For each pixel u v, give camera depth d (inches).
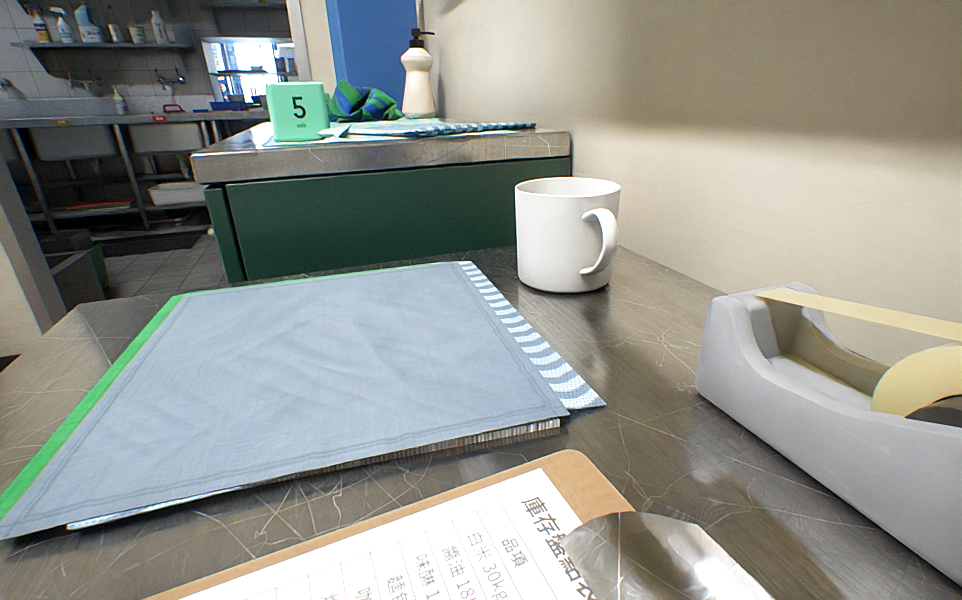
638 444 8.30
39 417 9.56
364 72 40.05
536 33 23.49
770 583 5.90
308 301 14.06
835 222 11.11
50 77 144.75
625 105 17.78
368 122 32.84
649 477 7.58
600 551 5.98
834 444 6.95
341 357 10.91
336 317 12.95
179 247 125.72
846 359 8.45
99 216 161.62
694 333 12.06
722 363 8.79
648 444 8.30
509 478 7.50
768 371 8.08
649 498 7.19
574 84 20.91
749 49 12.53
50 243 87.22
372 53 40.09
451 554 6.26
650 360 10.90
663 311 13.33
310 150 17.99
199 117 138.52
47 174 152.81
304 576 6.03
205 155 16.92
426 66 37.90
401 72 42.39
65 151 132.70
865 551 6.26
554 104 22.88
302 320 12.84
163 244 128.87
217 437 8.40
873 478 6.49
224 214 17.84
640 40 16.45
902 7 9.25
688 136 15.04
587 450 8.20
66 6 140.37
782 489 7.28
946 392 6.17
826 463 7.12
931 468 5.81
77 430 8.76
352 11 38.03
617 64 17.85
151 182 163.25
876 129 10.00
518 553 6.25
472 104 34.26
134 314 14.23
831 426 6.95
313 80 66.89
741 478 7.51
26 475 7.76
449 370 10.24
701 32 13.93
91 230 147.97
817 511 6.88
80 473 7.68
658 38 15.62
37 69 143.10
